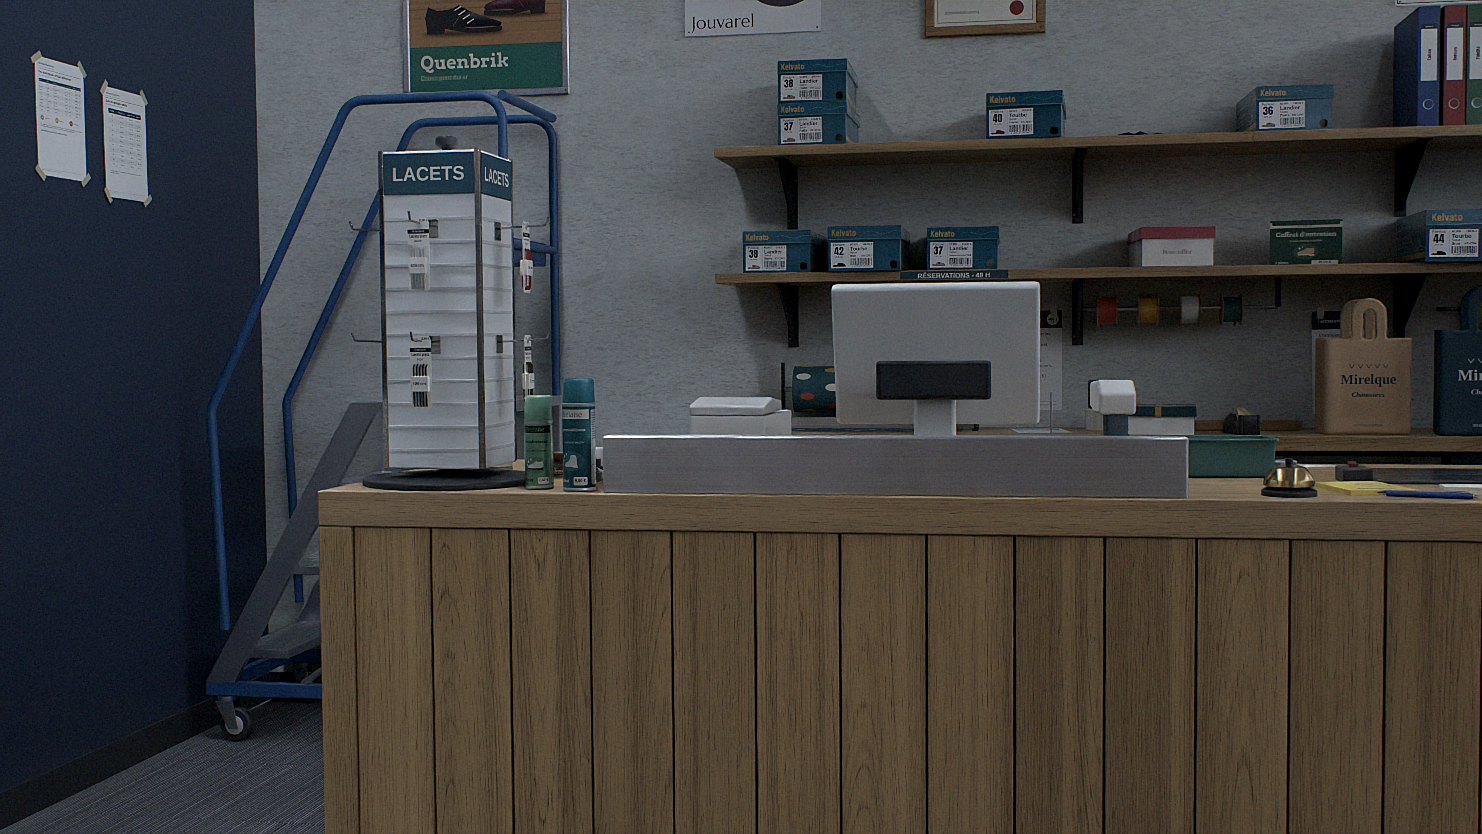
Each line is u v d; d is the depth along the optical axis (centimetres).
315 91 511.8
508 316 288.6
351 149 510.6
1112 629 250.3
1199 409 467.8
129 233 442.1
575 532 265.2
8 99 389.2
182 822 390.5
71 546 415.2
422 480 274.6
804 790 260.4
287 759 448.4
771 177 486.9
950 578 254.4
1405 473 281.5
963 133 476.0
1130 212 468.5
